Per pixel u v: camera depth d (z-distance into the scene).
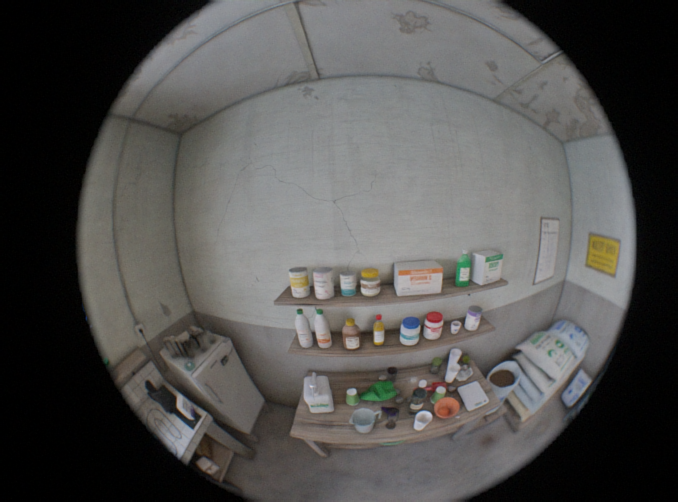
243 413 0.710
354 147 0.860
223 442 0.317
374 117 0.828
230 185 0.891
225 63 0.379
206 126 0.811
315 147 0.860
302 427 0.577
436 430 0.493
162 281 0.752
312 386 0.680
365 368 1.081
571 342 0.464
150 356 0.383
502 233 0.918
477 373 0.830
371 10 0.244
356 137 0.850
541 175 0.832
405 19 0.281
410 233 0.927
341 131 0.845
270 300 1.001
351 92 0.800
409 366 1.080
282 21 0.248
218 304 1.024
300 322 0.845
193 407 0.356
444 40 0.365
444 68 0.600
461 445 0.538
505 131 0.798
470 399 0.623
